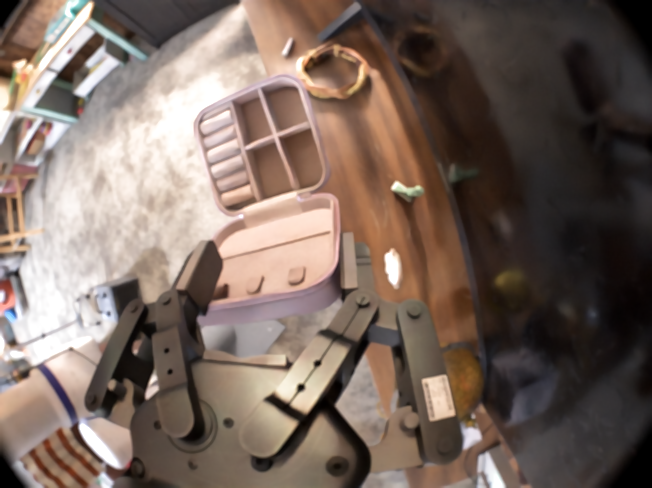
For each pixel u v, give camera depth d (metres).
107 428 0.354
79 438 0.709
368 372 1.113
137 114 1.099
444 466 0.500
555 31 0.070
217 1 0.889
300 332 1.123
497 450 0.449
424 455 0.050
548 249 0.164
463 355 0.264
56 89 0.954
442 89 0.250
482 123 0.206
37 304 1.417
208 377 0.074
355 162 0.447
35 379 0.247
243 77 1.026
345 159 0.448
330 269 0.117
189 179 1.103
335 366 0.070
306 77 0.413
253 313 0.124
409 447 0.057
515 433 0.247
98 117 1.131
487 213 0.263
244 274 0.156
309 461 0.053
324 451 0.055
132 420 0.059
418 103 0.337
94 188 1.178
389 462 0.055
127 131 1.116
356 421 1.152
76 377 0.339
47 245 1.300
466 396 0.229
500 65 0.139
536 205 0.168
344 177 0.452
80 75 0.995
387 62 0.418
